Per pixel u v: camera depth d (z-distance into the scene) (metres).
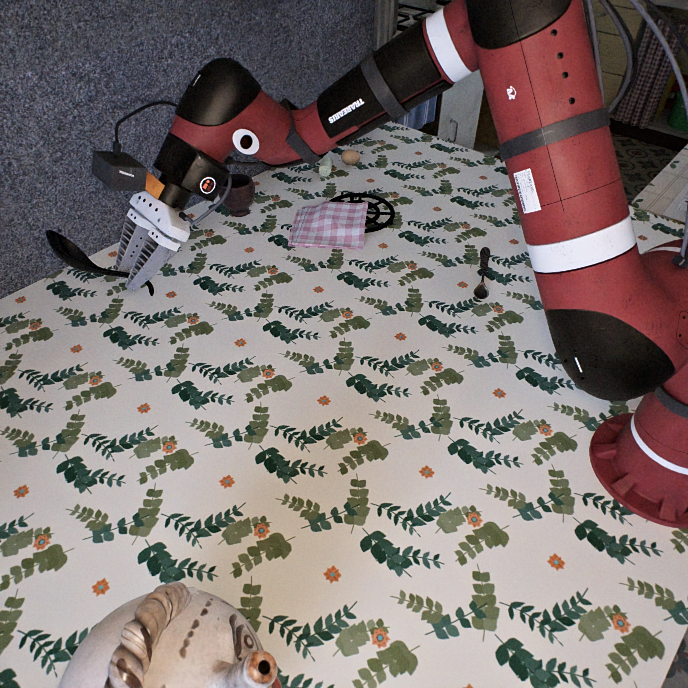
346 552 0.816
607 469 0.904
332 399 1.019
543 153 0.566
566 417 0.991
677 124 3.382
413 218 1.445
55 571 0.795
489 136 3.383
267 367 1.074
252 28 1.369
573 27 0.538
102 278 1.266
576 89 0.546
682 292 0.634
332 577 0.790
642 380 0.621
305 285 1.250
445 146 1.733
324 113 0.830
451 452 0.938
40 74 1.069
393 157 1.681
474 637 0.735
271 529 0.841
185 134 0.777
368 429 0.971
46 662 0.713
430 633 0.738
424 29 0.736
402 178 1.591
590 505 0.870
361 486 0.893
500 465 0.921
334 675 0.703
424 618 0.751
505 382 1.049
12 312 1.184
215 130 0.779
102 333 1.139
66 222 1.245
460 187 1.556
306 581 0.786
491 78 0.578
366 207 1.428
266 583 0.784
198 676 0.529
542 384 1.045
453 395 1.026
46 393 1.027
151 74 1.233
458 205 1.490
